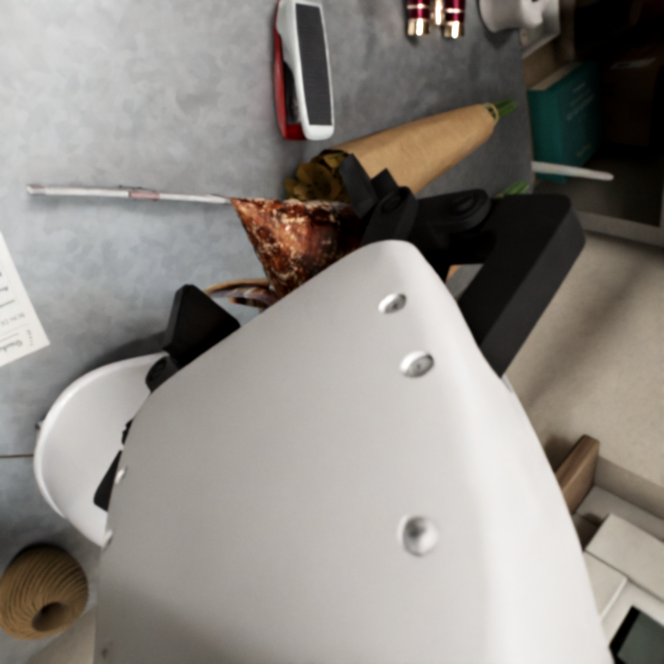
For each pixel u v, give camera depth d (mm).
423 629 52
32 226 376
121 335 457
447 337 81
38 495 454
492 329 93
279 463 79
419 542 58
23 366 408
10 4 317
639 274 740
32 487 447
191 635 68
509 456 68
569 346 671
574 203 960
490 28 622
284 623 60
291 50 422
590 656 56
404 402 74
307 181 484
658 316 660
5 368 398
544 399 615
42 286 397
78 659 513
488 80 668
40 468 393
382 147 490
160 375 158
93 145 385
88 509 355
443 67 604
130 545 94
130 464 117
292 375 93
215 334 186
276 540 69
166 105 411
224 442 93
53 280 401
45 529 470
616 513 528
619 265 772
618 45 1064
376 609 56
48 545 477
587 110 927
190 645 66
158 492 98
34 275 390
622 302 705
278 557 67
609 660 60
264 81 460
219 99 439
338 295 104
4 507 433
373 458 70
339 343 92
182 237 462
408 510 62
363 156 474
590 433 557
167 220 447
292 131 489
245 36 431
